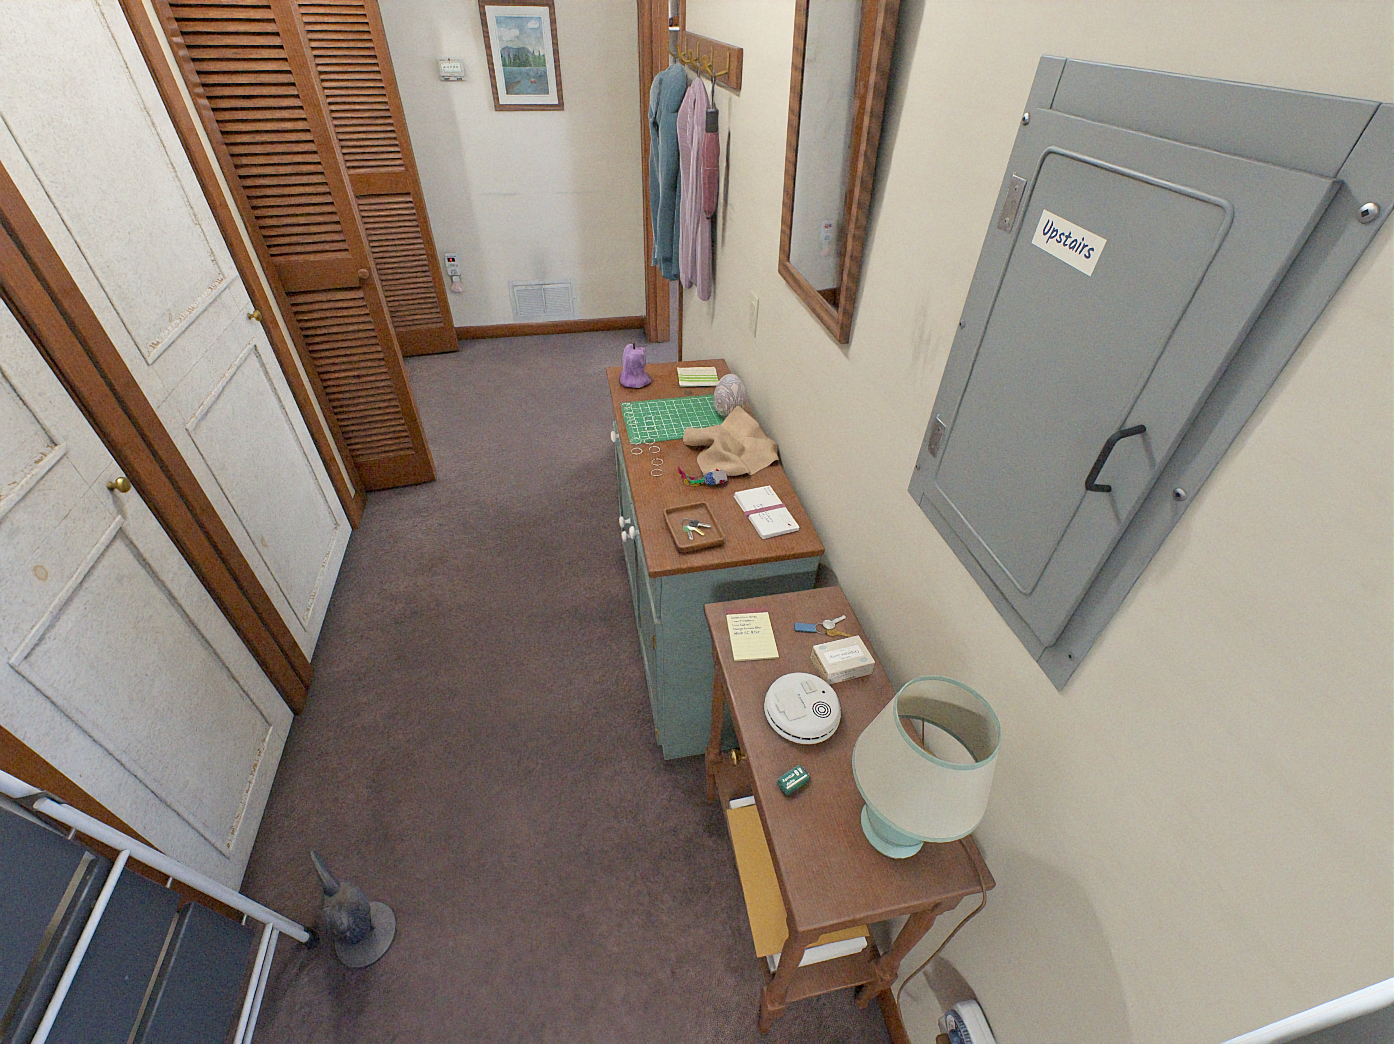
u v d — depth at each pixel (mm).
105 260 1368
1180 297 541
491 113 3311
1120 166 582
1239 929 572
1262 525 513
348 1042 1365
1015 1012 933
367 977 1454
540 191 3591
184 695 1458
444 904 1572
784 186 1384
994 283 770
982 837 965
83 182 1330
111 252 1390
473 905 1572
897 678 1184
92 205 1349
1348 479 452
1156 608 619
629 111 3429
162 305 1546
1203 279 520
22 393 1115
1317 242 449
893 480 1111
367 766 1843
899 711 897
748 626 1240
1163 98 547
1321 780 491
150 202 1546
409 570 2456
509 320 4027
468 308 3927
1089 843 745
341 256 2206
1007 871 912
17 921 906
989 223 783
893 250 1022
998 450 799
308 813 1736
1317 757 492
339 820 1723
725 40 1772
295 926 1458
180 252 1645
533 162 3493
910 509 1064
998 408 790
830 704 1073
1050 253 677
